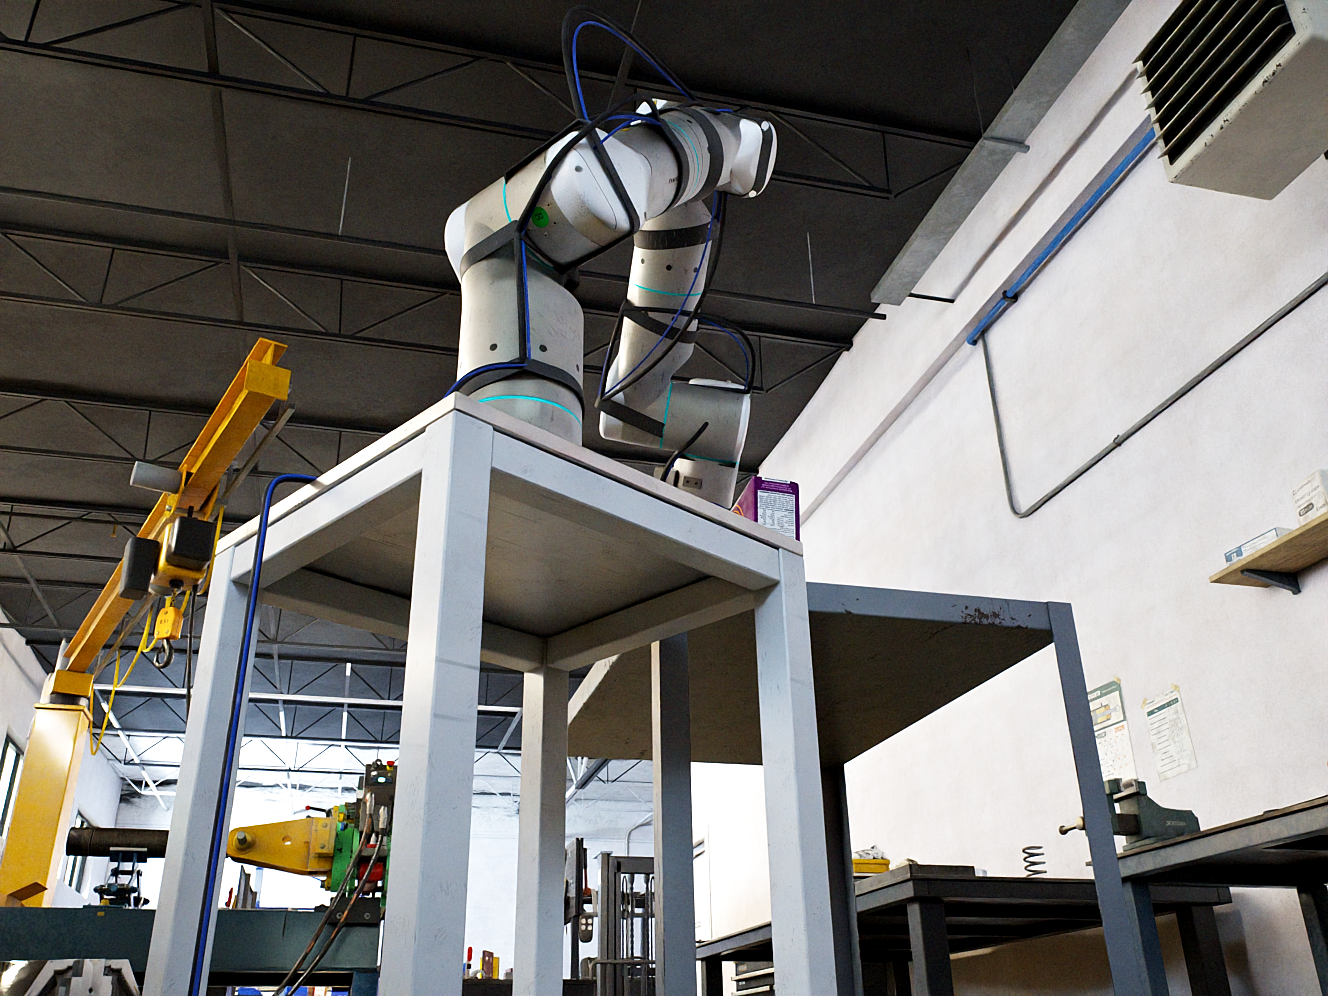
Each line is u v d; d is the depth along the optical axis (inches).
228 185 210.22
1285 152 135.37
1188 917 147.76
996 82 211.46
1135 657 174.89
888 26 198.98
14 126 217.89
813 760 39.35
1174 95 137.00
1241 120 130.65
